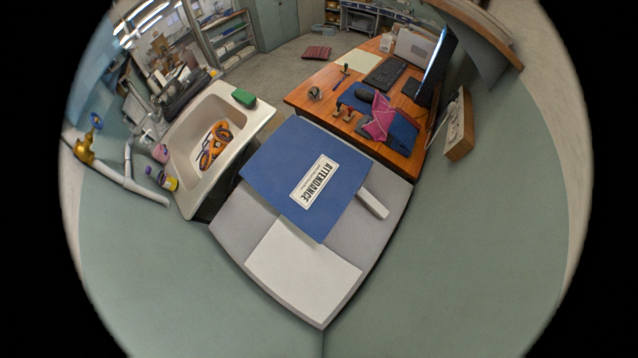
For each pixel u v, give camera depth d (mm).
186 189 395
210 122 683
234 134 683
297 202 398
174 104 494
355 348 167
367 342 162
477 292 76
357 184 417
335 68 751
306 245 413
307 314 328
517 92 98
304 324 325
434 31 1147
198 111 586
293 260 395
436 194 327
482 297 65
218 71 665
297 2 1806
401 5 1765
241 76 1972
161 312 66
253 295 321
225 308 199
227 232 427
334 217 383
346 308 352
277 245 411
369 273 414
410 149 495
